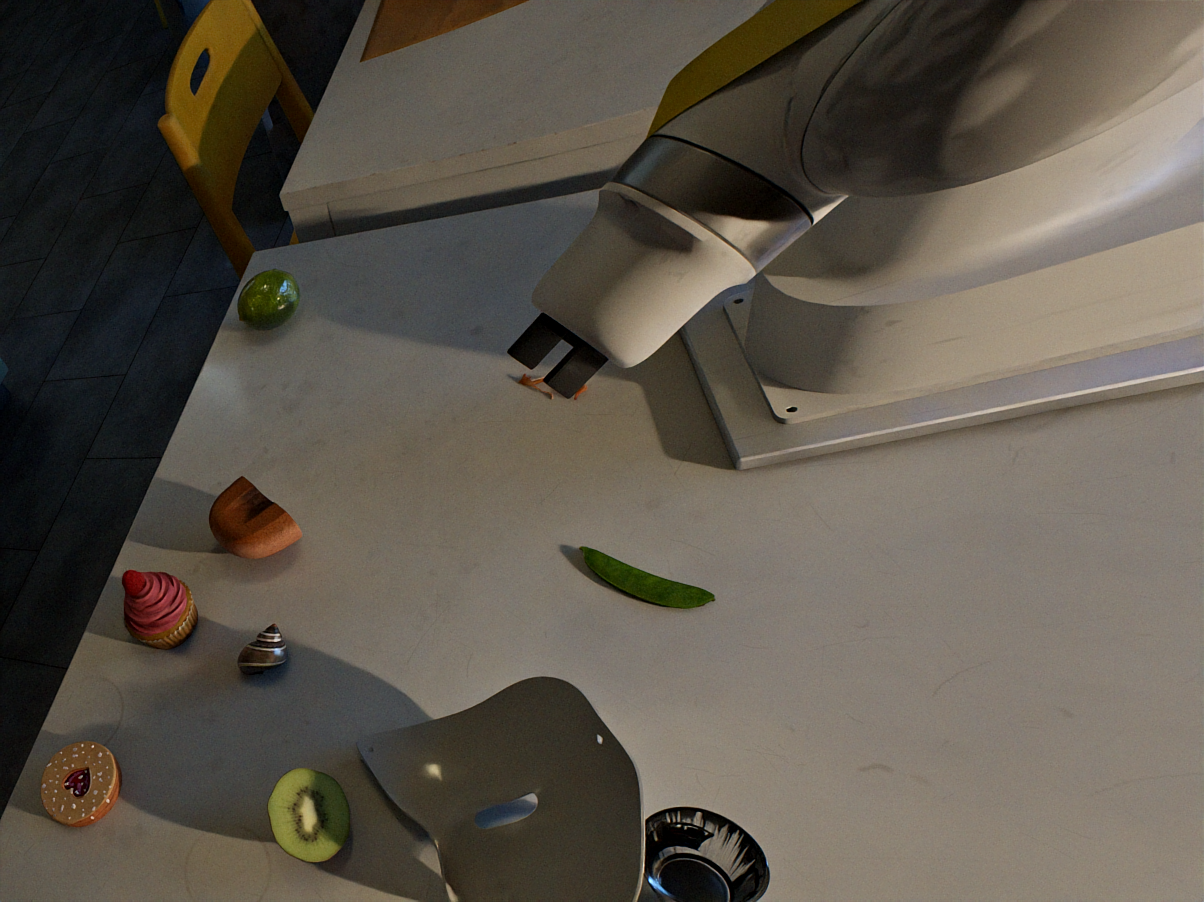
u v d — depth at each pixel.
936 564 0.494
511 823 0.494
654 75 0.819
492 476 0.654
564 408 0.658
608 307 0.384
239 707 0.644
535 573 0.594
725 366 0.601
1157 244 0.474
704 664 0.512
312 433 0.770
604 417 0.638
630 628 0.543
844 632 0.491
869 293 0.506
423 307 0.793
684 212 0.358
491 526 0.631
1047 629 0.464
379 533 0.674
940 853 0.430
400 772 0.552
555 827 0.480
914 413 0.531
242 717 0.638
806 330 0.532
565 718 0.483
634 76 0.832
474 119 0.915
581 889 0.446
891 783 0.448
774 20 0.350
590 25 0.907
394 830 0.541
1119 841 0.420
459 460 0.677
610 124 0.819
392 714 0.584
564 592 0.577
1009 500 0.500
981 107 0.304
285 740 0.611
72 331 2.505
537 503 0.624
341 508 0.706
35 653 1.831
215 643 0.688
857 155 0.323
